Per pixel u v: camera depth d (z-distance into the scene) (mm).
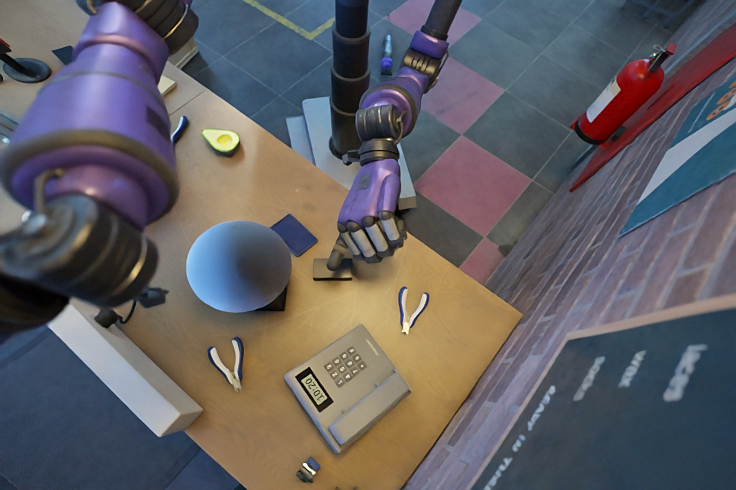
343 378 805
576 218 1239
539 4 2847
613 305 573
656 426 295
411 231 2039
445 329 910
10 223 920
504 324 926
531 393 548
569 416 416
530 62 2588
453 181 2179
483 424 680
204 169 1019
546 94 2487
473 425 709
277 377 841
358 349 846
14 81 1077
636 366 375
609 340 461
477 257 2012
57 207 296
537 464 400
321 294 917
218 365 826
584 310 654
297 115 2263
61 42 1146
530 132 2356
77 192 311
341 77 1390
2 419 1569
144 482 1512
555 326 714
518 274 1397
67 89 359
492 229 2082
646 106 1450
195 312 879
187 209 972
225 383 828
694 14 2717
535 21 2762
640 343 398
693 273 439
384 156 798
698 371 298
